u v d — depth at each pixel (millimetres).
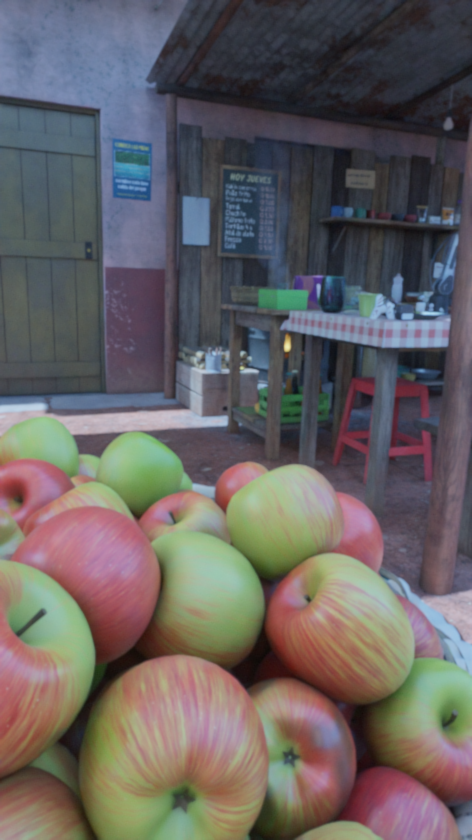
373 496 2177
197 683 233
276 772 280
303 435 2668
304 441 2662
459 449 1562
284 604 335
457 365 1521
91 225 4192
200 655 308
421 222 4651
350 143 4698
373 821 281
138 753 209
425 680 326
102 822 208
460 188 4881
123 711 224
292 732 287
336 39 3453
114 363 4405
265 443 2926
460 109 4554
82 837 215
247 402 3889
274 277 4451
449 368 1540
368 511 472
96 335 4379
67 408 3923
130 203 4186
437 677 328
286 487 360
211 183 4116
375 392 2125
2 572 230
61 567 265
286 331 2787
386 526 2131
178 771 208
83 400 4193
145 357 4481
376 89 4177
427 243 4883
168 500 444
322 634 298
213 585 310
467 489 1881
